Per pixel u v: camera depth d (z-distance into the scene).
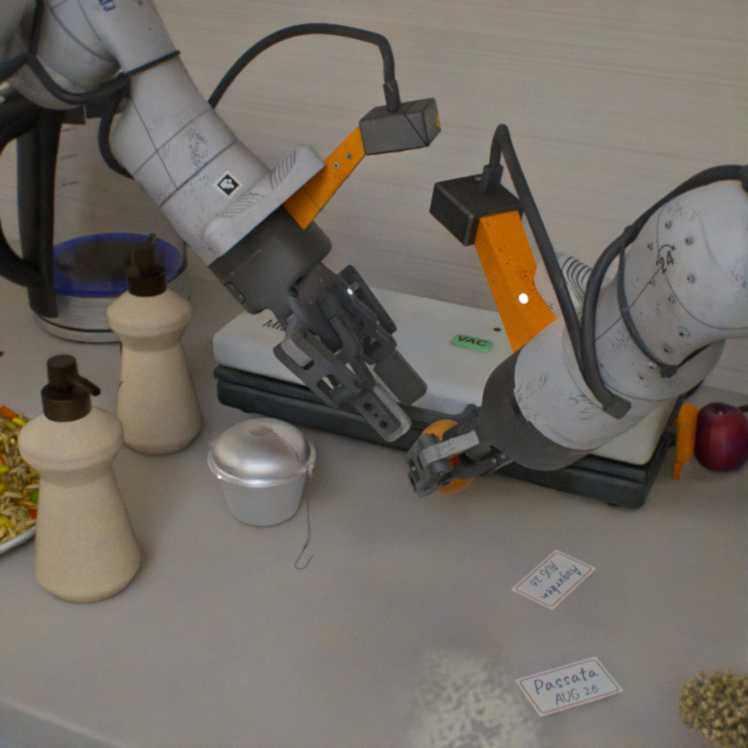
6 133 1.039
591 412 0.636
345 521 0.901
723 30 0.956
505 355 0.970
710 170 0.536
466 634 0.791
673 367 0.562
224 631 0.791
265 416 1.036
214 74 1.175
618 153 1.038
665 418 0.911
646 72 0.997
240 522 0.898
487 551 0.871
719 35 0.959
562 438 0.665
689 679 0.734
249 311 0.790
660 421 0.894
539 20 1.015
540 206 1.091
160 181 0.758
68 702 0.732
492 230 0.704
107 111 0.737
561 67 1.025
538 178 1.080
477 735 0.712
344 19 1.090
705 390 1.087
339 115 1.137
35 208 1.090
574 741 0.709
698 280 0.510
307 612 0.809
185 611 0.808
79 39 0.733
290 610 0.810
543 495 0.935
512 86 1.051
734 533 0.894
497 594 0.828
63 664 0.761
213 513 0.908
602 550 0.874
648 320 0.554
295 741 0.706
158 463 0.968
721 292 0.506
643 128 1.019
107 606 0.811
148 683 0.747
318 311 0.781
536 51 1.028
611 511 0.917
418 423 0.952
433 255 1.161
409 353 0.971
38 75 0.701
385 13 1.071
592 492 0.911
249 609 0.811
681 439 0.896
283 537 0.883
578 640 0.788
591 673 0.759
